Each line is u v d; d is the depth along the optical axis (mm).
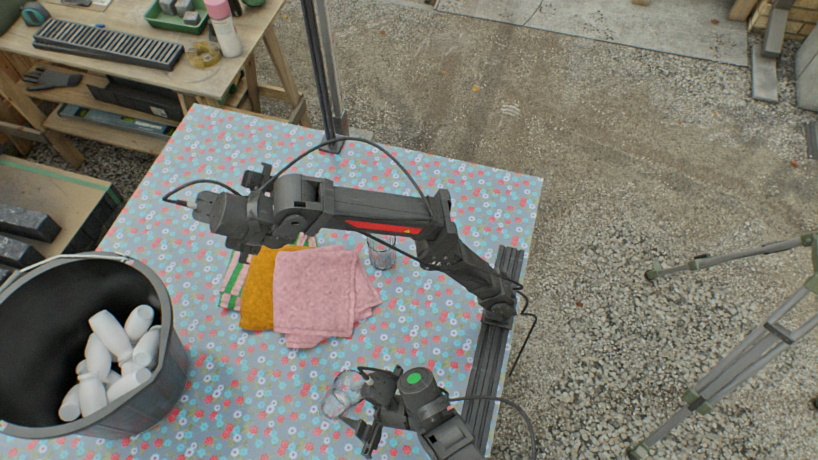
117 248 1364
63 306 1099
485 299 1115
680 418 1749
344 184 1464
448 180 1469
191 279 1319
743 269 2332
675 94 2865
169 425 1143
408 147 2687
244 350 1226
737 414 2024
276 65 2317
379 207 829
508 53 3029
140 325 1122
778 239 2405
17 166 1854
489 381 1157
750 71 2949
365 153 1519
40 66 2595
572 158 2645
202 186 1462
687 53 3023
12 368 1021
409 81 2921
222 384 1187
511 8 3230
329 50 2185
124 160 2653
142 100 2367
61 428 883
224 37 1820
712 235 2416
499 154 2660
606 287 2283
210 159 1510
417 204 861
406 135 2728
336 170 1488
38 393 1063
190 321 1263
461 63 2991
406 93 2875
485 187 1457
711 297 2268
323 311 1223
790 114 2780
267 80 2931
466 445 854
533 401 2048
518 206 1424
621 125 2752
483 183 1463
